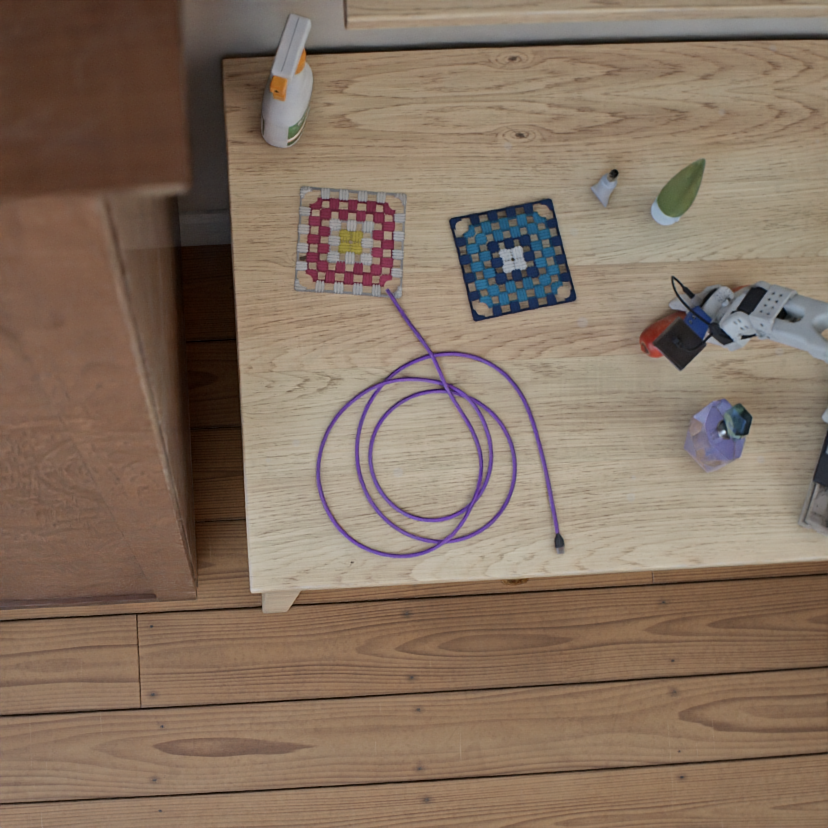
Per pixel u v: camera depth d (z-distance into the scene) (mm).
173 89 525
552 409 1875
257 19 1865
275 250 1899
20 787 2569
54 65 526
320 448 1864
